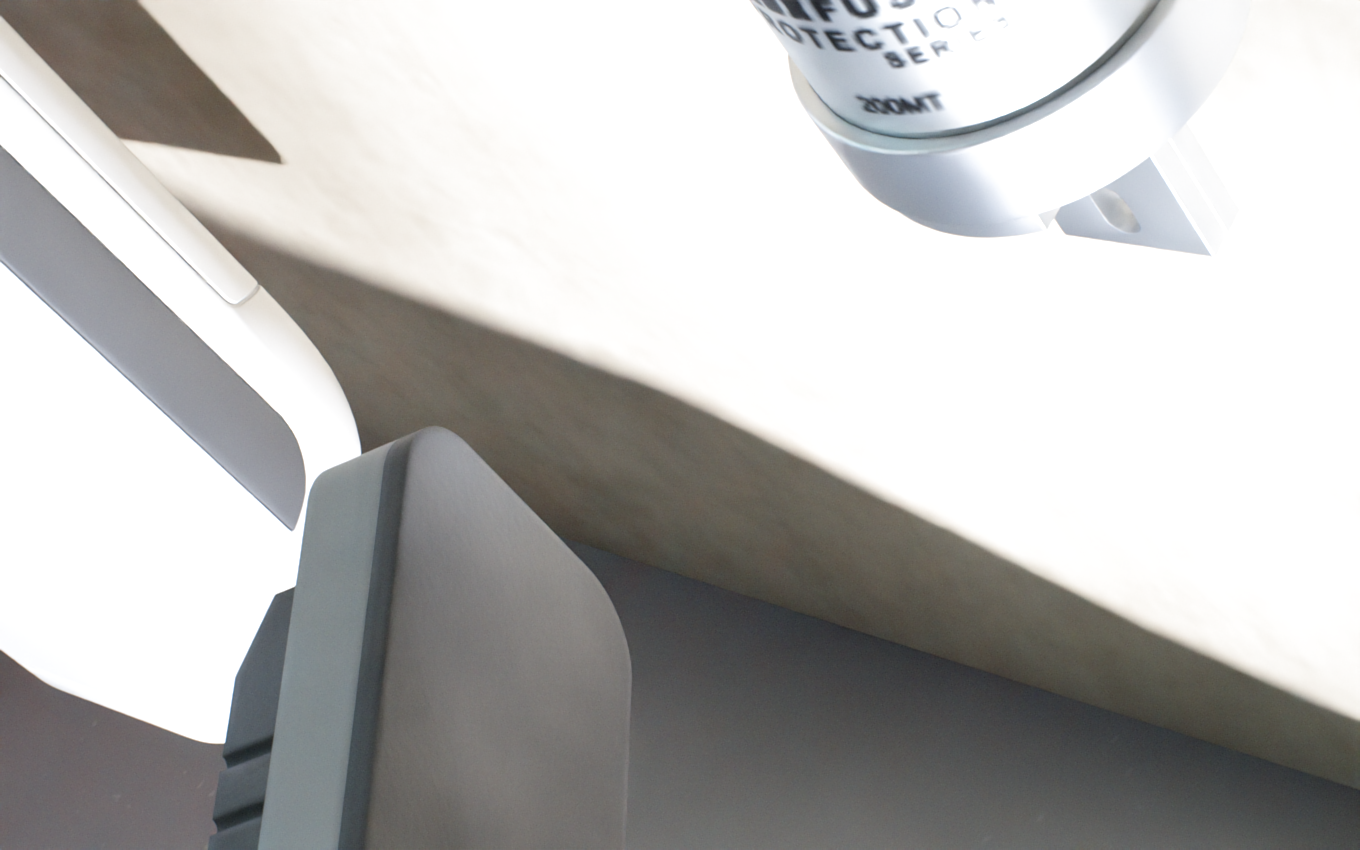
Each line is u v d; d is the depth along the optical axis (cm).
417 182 30.9
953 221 18.7
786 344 29.6
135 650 29.5
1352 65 20.4
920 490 31.2
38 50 33.3
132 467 28.6
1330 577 27.8
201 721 30.4
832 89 18.3
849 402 30.1
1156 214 20.0
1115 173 18.2
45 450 27.9
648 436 34.0
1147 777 33.2
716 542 36.0
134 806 38.8
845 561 34.2
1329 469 25.9
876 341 28.4
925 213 18.8
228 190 34.1
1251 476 26.8
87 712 40.3
